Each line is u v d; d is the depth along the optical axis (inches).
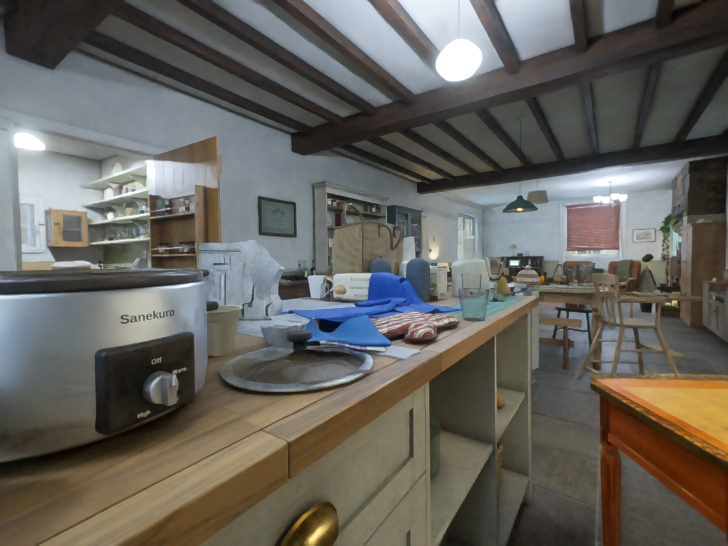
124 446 13.30
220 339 25.03
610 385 36.89
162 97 124.78
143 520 9.54
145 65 107.85
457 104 125.78
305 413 15.73
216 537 12.31
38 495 10.71
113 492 10.71
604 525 37.75
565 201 387.28
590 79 109.38
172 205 116.90
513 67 110.50
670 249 306.75
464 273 60.35
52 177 194.03
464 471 37.92
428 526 26.69
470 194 348.18
